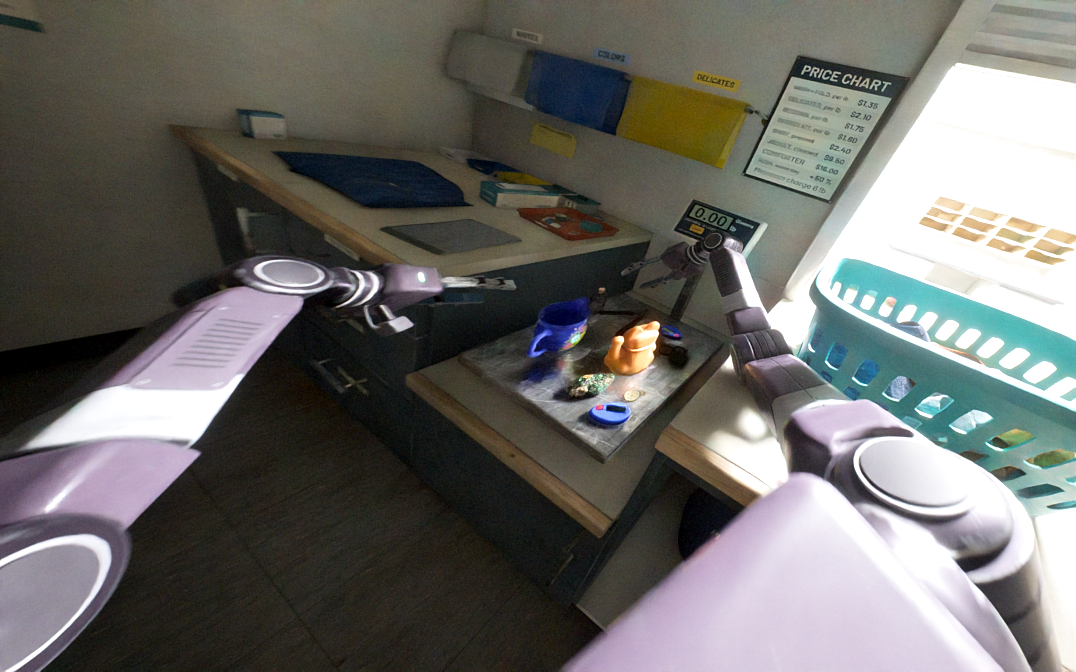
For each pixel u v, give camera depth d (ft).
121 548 0.572
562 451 1.790
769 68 2.668
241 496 2.283
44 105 2.124
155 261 2.806
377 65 3.234
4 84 2.002
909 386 1.601
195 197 2.792
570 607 2.241
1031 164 8.875
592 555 1.719
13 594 0.460
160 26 2.284
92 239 2.515
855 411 0.812
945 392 1.149
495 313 2.262
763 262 3.109
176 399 0.731
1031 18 1.868
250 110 2.671
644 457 1.895
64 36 2.062
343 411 2.991
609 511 1.583
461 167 3.734
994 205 9.411
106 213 2.503
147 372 0.725
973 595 0.366
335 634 1.869
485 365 1.893
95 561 0.536
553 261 2.448
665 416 2.215
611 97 2.989
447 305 1.919
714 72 2.849
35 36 1.999
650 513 2.678
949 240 10.059
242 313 0.921
